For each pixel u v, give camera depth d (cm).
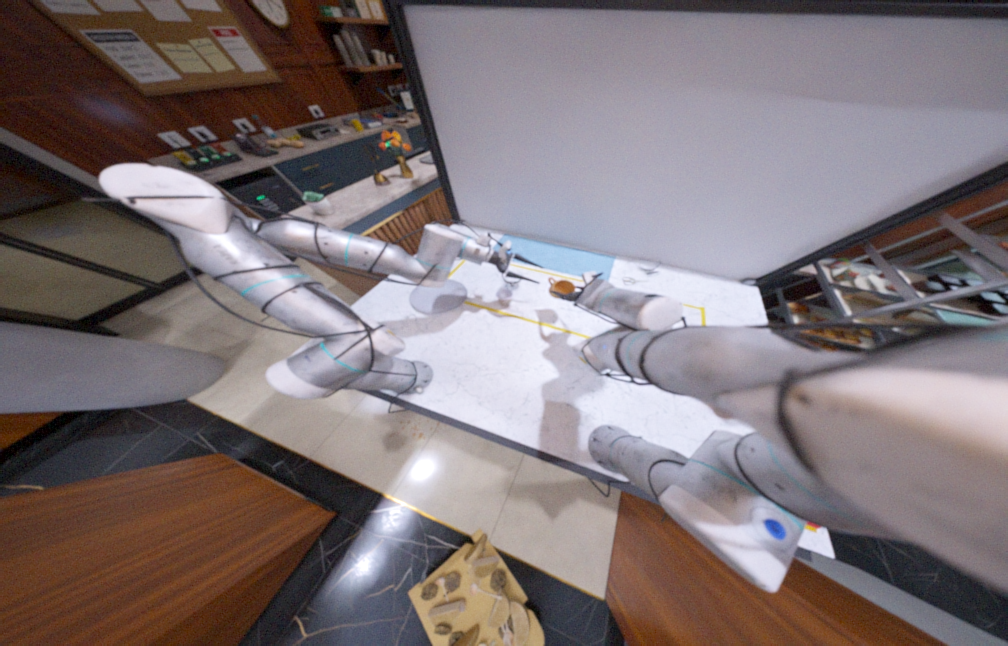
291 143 177.4
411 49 64.7
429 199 125.8
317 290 35.6
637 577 83.9
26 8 100.9
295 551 84.2
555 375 75.0
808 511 19.6
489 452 123.9
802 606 46.4
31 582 50.5
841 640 40.8
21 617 45.6
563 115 68.9
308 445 123.7
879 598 66.1
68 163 122.6
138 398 115.1
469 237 60.1
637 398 70.9
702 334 18.3
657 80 56.3
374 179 104.7
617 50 53.9
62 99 114.9
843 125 53.8
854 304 96.4
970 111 46.8
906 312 94.3
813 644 43.2
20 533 58.0
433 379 73.0
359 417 133.2
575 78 60.5
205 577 62.0
